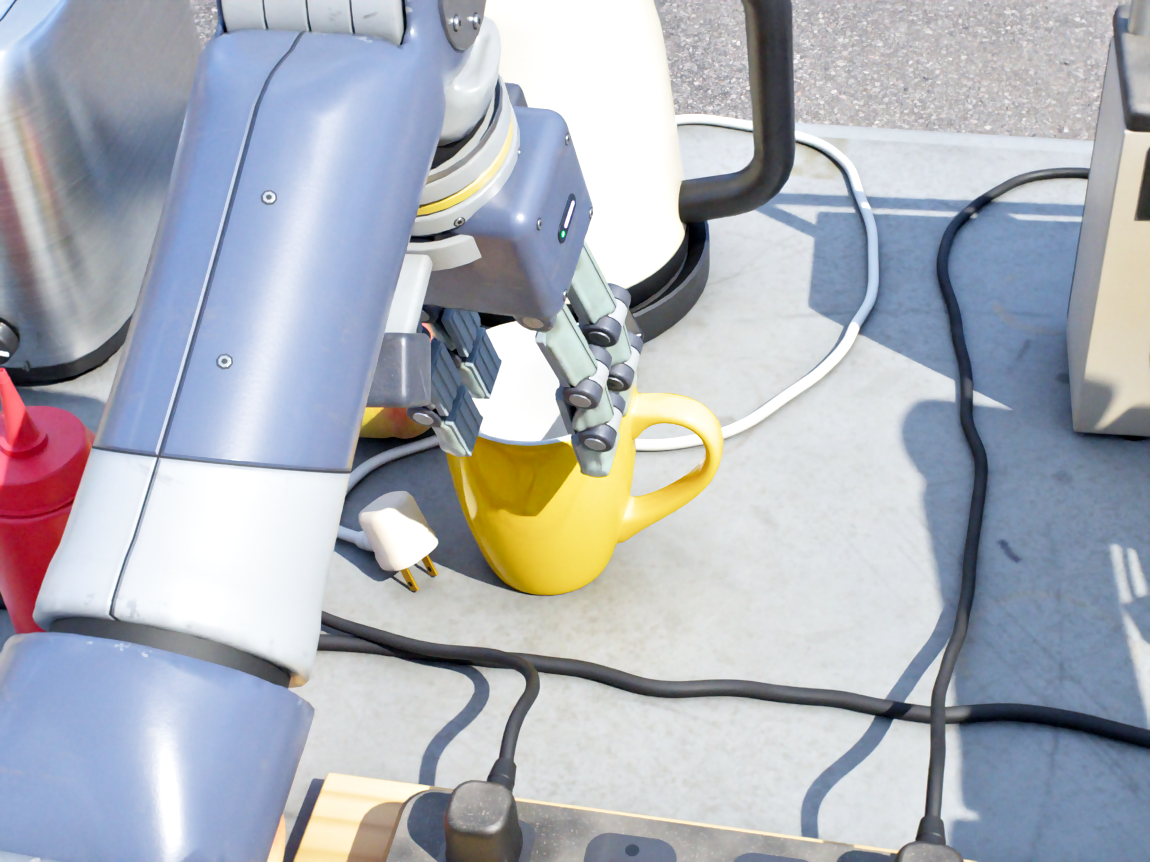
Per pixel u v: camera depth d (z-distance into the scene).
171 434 0.464
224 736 0.439
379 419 0.911
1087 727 0.777
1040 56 2.650
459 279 0.632
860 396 0.955
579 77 0.905
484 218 0.600
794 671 0.815
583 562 0.838
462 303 0.646
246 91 0.499
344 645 0.833
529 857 0.685
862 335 0.994
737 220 1.082
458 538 0.890
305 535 0.473
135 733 0.430
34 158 0.913
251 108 0.495
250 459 0.465
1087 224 0.914
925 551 0.867
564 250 0.633
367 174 0.498
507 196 0.601
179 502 0.457
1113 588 0.843
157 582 0.449
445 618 0.850
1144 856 0.733
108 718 0.431
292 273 0.481
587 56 0.900
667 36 2.751
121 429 0.472
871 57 2.673
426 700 0.813
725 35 2.744
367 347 0.498
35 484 0.679
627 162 0.943
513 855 0.676
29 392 0.992
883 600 0.845
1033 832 0.744
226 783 0.437
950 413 0.941
